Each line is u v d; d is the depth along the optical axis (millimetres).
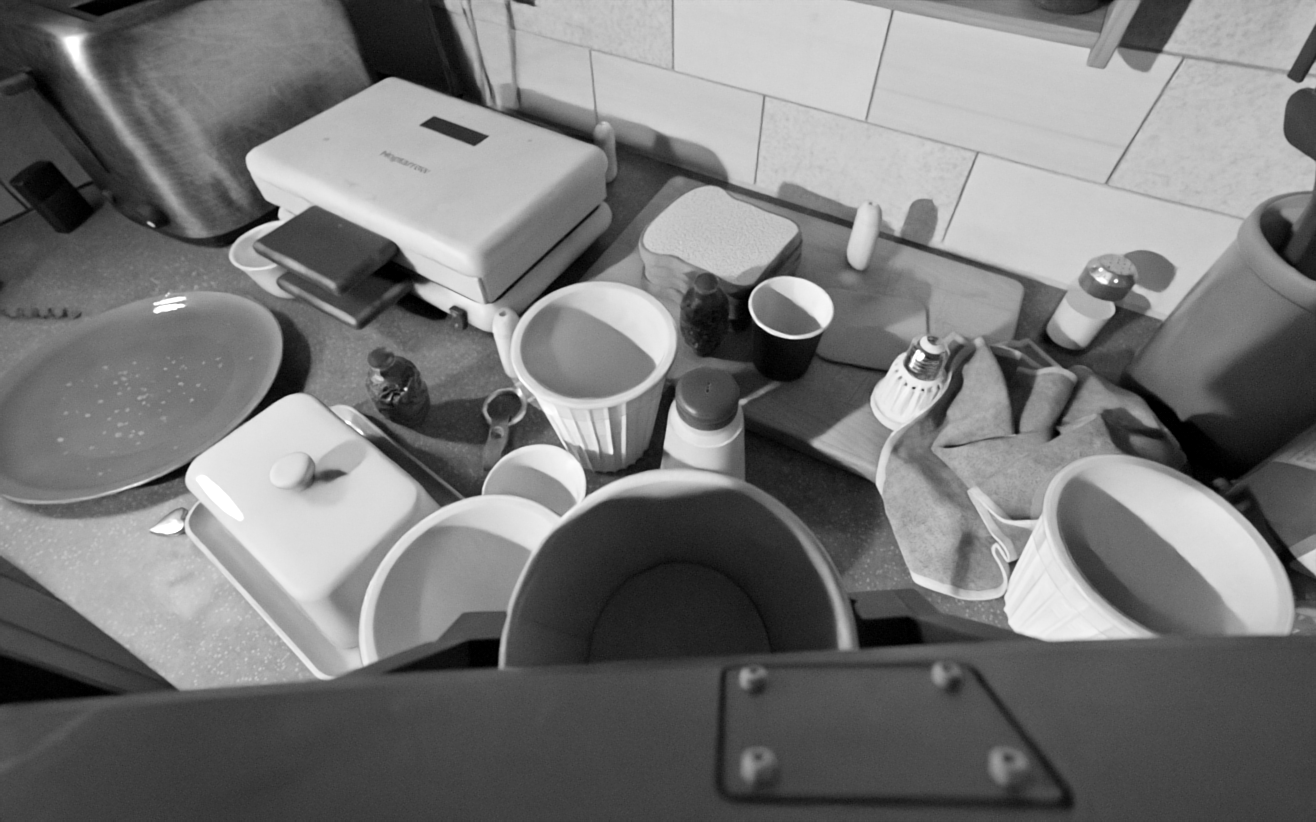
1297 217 431
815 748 60
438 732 66
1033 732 61
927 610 114
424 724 68
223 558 409
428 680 78
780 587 140
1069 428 434
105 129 527
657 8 605
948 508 419
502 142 564
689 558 166
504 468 415
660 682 74
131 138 530
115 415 485
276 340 522
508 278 508
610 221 616
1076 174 524
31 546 425
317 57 627
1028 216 566
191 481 381
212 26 540
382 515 367
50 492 434
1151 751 58
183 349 528
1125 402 450
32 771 66
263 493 376
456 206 503
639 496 126
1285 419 416
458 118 590
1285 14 408
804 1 536
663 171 710
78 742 70
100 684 910
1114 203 525
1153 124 476
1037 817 50
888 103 559
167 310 549
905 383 487
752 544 139
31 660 819
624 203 672
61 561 419
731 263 507
